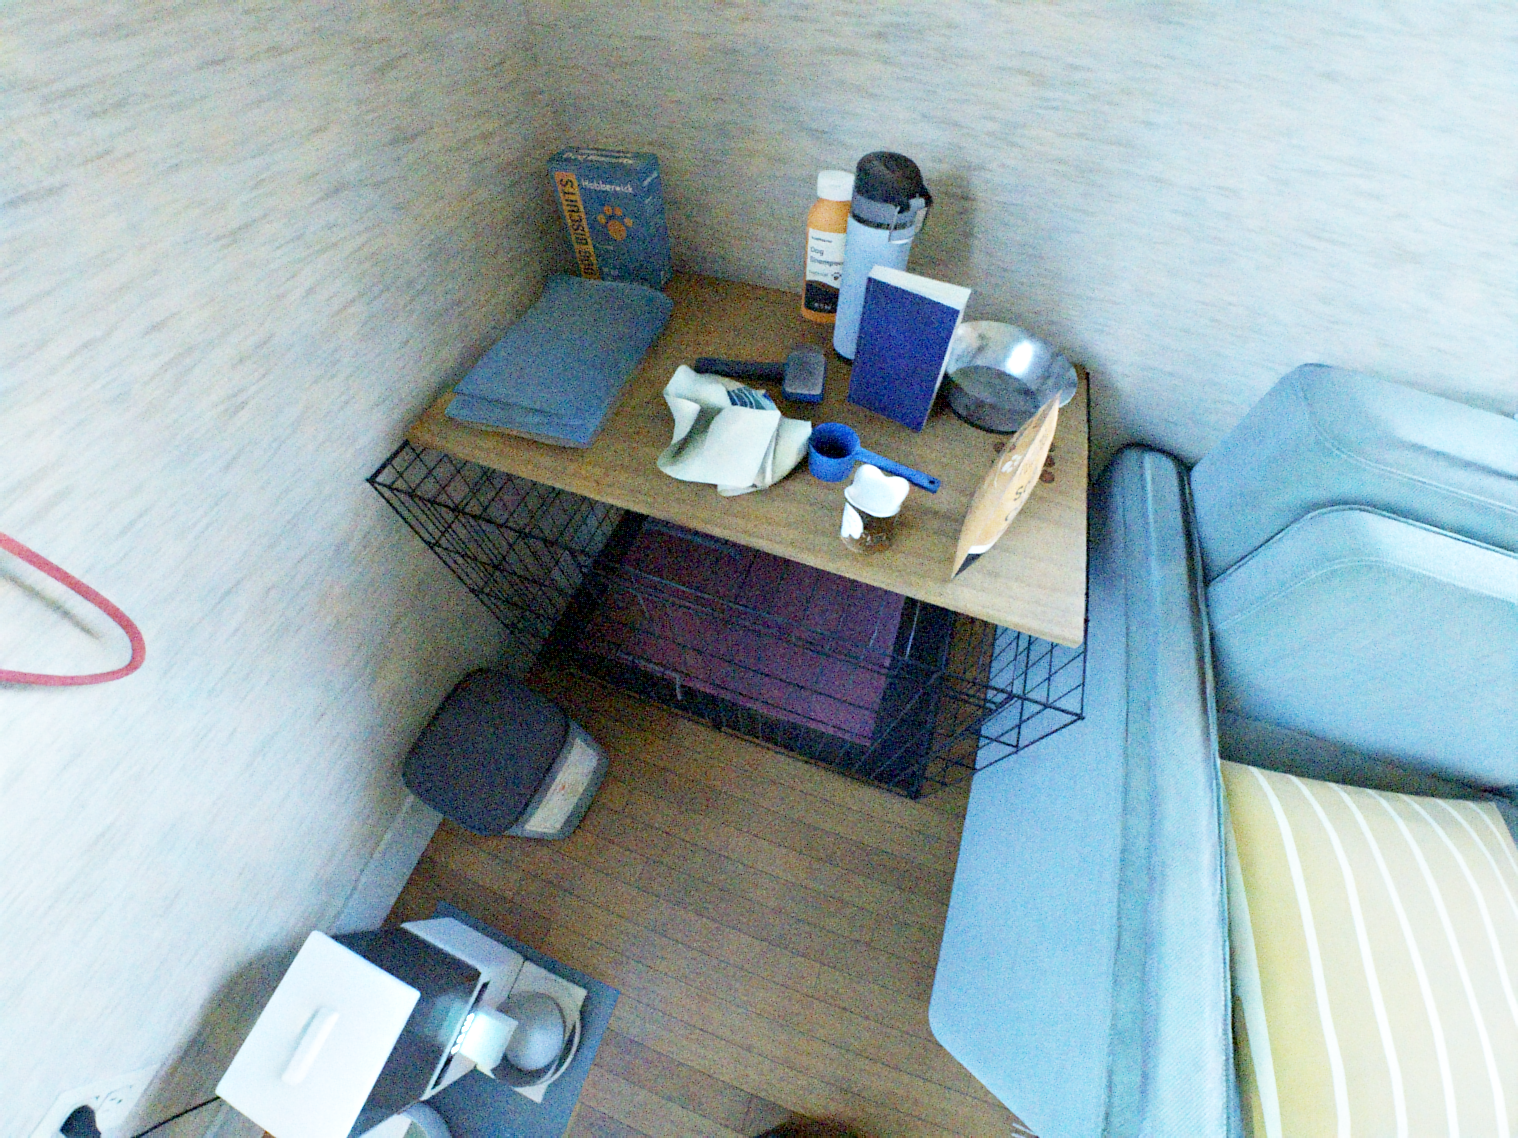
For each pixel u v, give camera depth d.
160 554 0.456
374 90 0.504
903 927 0.924
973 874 0.814
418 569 0.793
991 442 0.661
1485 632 0.457
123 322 0.382
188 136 0.381
